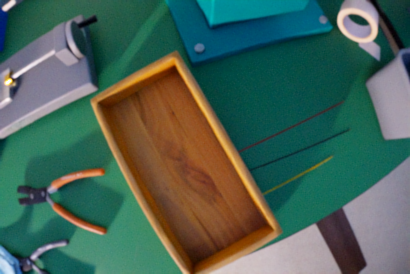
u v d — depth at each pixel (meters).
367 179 0.358
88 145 0.364
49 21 0.410
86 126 0.370
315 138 0.370
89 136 0.367
